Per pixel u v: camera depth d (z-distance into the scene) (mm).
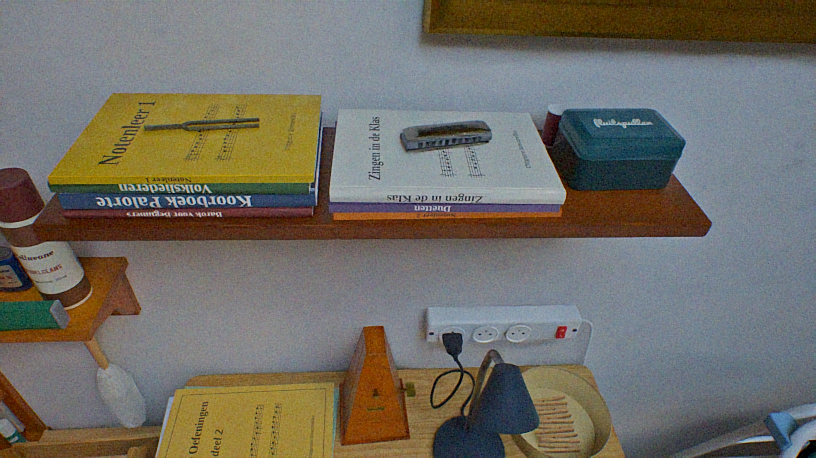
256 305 883
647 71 643
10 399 991
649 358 1076
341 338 960
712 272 907
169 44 581
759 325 1024
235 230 510
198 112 567
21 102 615
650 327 1003
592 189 579
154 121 548
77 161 485
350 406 842
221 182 484
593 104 669
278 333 937
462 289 892
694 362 1098
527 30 563
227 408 905
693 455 867
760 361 1114
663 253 866
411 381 935
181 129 538
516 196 518
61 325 672
